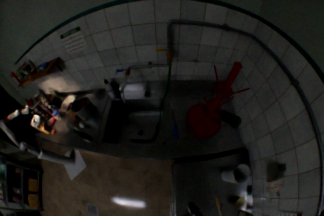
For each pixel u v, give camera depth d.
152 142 1.081
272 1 0.207
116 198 1.092
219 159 0.680
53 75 0.785
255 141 0.560
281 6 0.167
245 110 0.711
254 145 0.564
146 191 1.185
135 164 1.416
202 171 0.645
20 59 0.444
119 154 0.716
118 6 0.430
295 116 0.250
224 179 0.559
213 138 0.764
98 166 1.362
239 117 0.791
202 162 0.683
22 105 1.004
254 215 0.281
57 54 0.602
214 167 0.651
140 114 1.258
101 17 0.466
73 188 1.062
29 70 0.532
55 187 0.963
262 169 0.423
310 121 0.149
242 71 0.720
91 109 0.885
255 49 0.520
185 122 0.854
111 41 0.621
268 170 0.367
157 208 1.030
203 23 0.489
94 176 1.258
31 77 0.535
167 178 1.294
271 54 0.367
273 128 0.408
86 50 0.645
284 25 0.216
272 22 0.293
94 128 0.852
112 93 0.940
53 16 0.337
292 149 0.234
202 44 0.655
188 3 0.430
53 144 1.477
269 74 0.437
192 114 0.881
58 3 0.280
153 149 0.740
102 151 0.722
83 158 1.410
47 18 0.322
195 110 0.901
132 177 1.302
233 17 0.451
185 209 0.490
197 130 0.801
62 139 0.768
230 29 0.490
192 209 0.485
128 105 1.088
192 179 0.619
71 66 0.743
